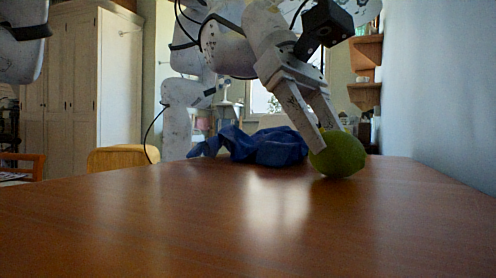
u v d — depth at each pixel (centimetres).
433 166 50.9
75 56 263.7
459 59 39.6
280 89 37.0
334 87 340.1
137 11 305.2
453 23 42.8
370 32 186.7
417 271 11.7
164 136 85.4
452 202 23.9
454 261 12.7
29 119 292.9
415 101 69.5
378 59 189.1
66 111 268.9
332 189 28.1
